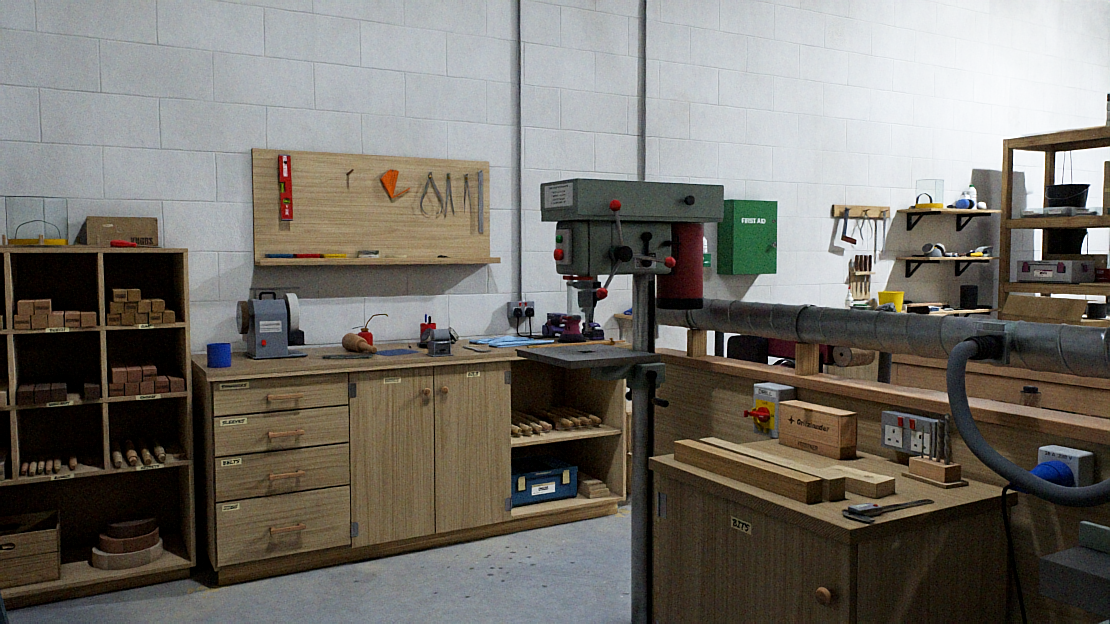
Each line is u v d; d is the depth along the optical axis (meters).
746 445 2.197
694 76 5.146
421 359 3.689
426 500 3.768
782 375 2.365
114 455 3.398
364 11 4.146
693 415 2.734
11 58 3.454
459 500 3.846
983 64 6.480
